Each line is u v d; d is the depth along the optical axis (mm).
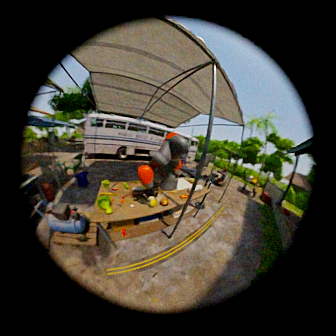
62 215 241
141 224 886
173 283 256
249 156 11280
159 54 367
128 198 725
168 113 2805
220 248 689
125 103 1992
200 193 1111
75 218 369
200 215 1533
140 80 1235
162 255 638
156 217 1010
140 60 461
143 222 899
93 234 516
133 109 2440
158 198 852
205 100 1276
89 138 2823
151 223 946
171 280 296
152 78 1058
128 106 2189
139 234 726
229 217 1415
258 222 981
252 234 727
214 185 3443
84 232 462
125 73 844
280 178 5505
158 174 3578
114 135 3687
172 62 514
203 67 424
